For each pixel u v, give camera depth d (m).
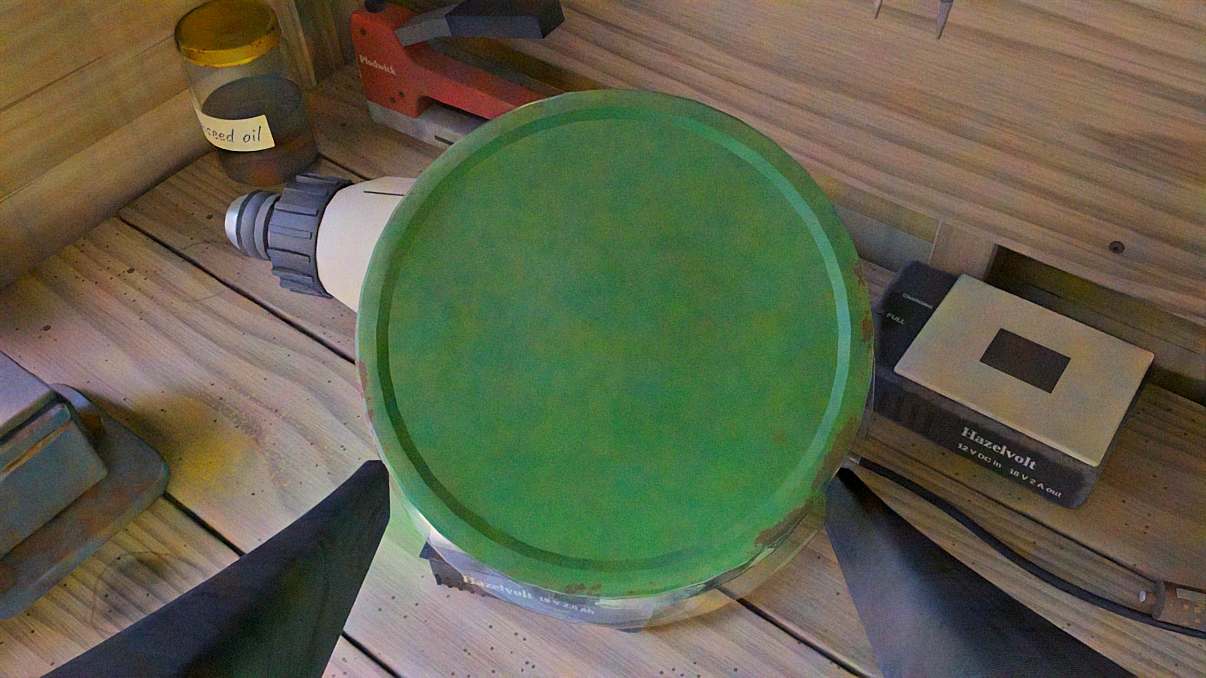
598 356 0.139
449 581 0.520
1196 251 0.533
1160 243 0.543
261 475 0.585
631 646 0.510
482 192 0.145
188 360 0.646
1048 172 0.556
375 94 0.779
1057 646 0.100
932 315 0.590
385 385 0.140
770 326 0.139
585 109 0.145
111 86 0.795
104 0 0.760
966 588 0.114
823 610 0.519
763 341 0.139
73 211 0.814
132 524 0.565
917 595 0.115
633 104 0.145
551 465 0.137
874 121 0.604
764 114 0.652
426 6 0.790
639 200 0.143
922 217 0.692
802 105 0.629
